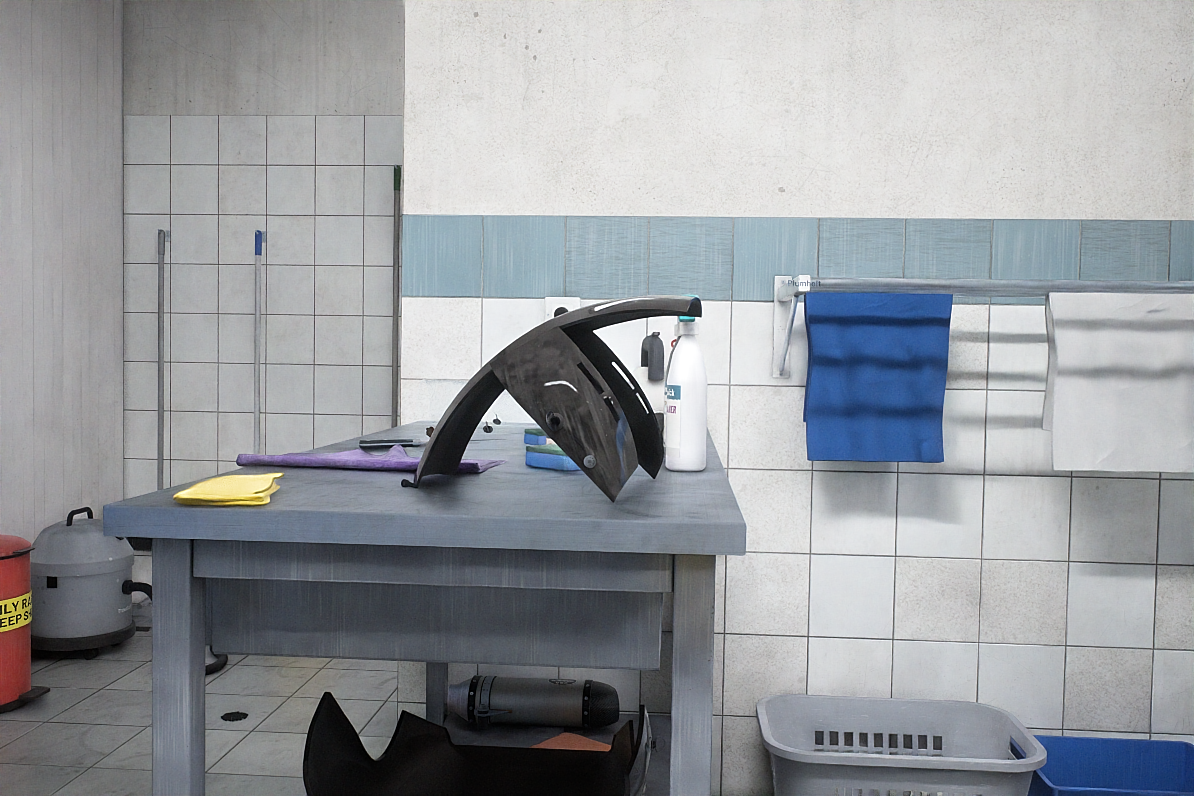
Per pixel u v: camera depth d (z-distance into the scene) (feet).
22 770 8.910
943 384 7.901
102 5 13.856
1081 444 7.516
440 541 3.794
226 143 14.319
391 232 14.202
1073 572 8.336
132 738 9.672
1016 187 8.258
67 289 13.190
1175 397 7.428
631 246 8.488
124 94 14.402
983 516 8.375
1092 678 8.358
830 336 7.935
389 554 3.930
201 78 14.315
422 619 4.301
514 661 4.280
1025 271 8.272
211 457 14.508
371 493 4.300
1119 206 8.207
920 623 8.439
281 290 14.344
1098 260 8.228
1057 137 8.220
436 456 4.841
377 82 14.142
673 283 8.475
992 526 8.368
